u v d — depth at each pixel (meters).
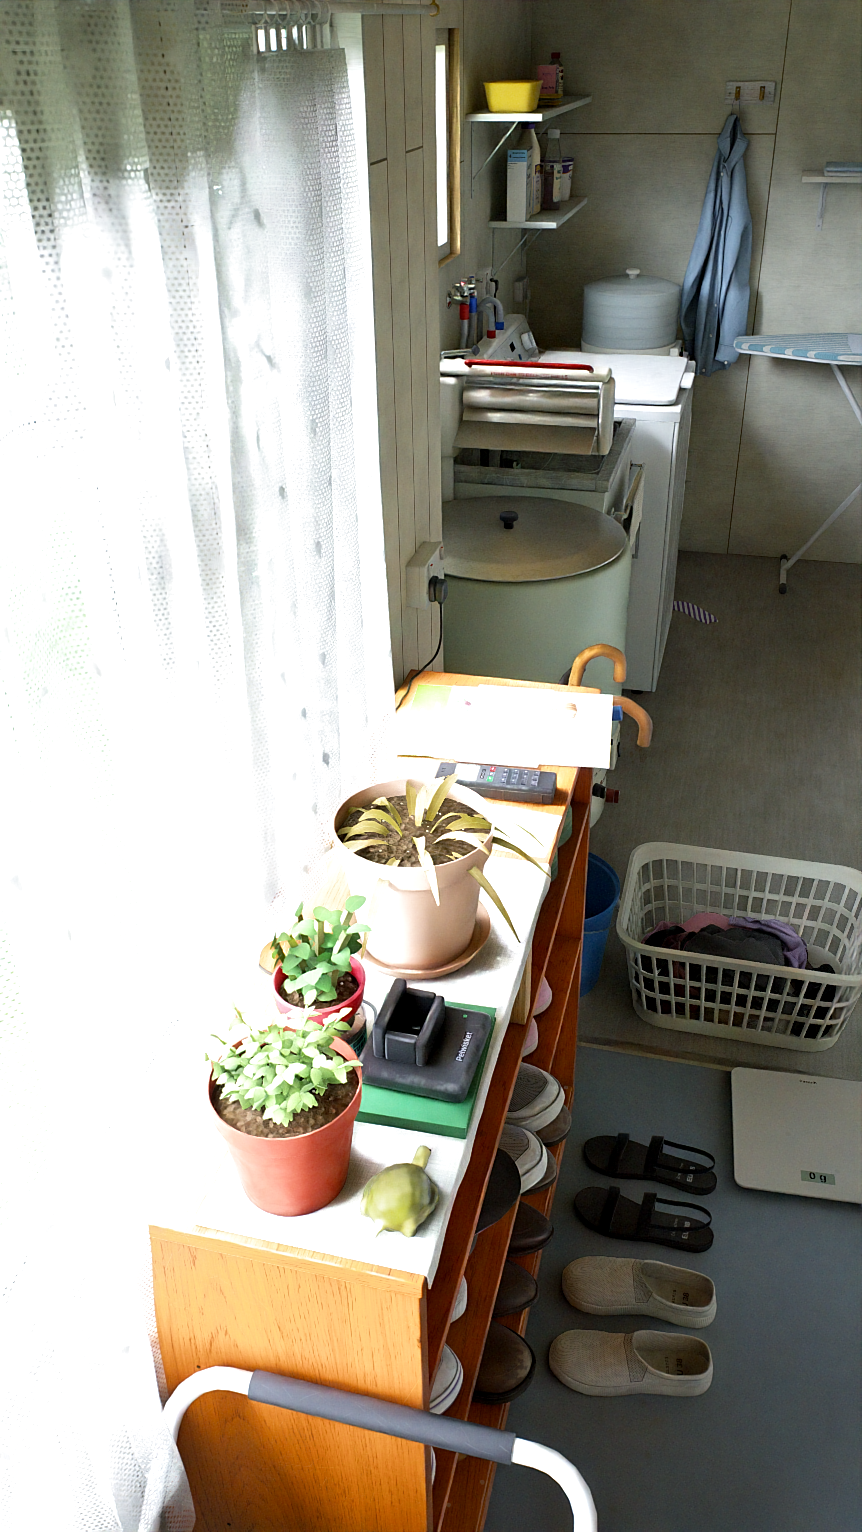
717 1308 2.025
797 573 4.703
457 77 3.325
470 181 3.575
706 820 3.261
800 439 4.592
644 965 2.574
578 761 1.670
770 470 4.678
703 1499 1.764
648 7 4.020
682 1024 2.562
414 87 1.622
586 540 2.617
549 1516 1.747
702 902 2.958
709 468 4.734
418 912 1.244
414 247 1.709
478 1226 1.485
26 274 0.963
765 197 4.213
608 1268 2.021
